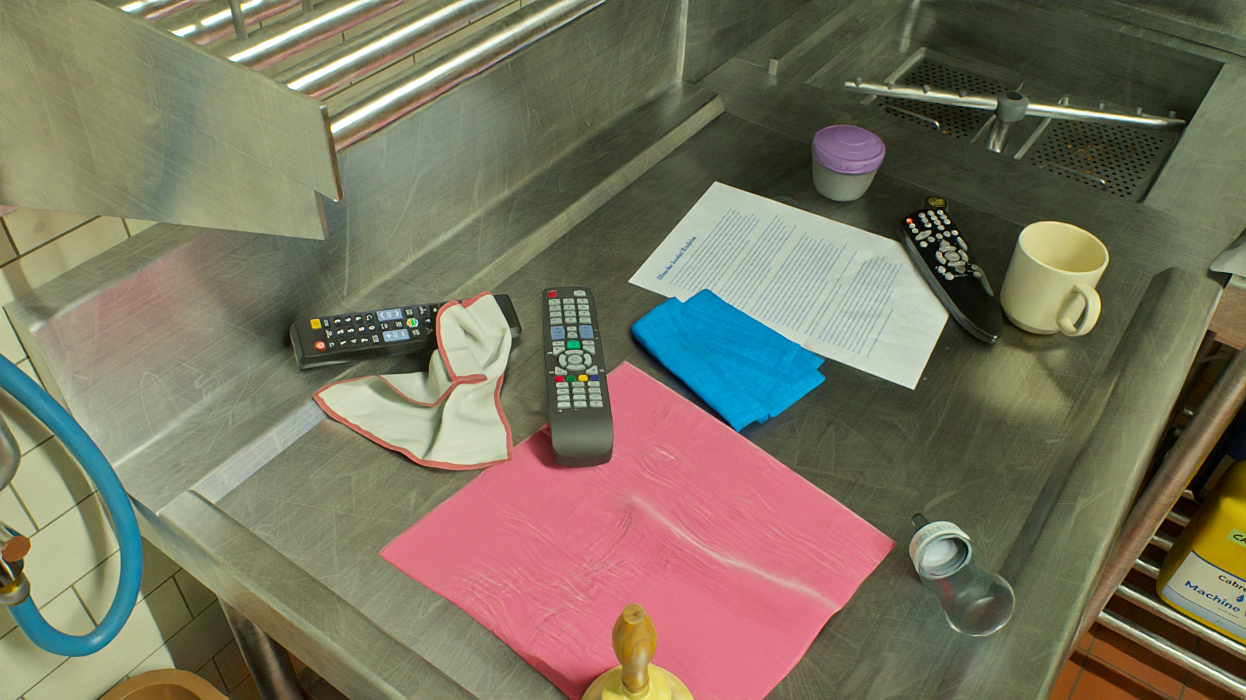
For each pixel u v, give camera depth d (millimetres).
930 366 941
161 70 416
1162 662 1698
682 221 1086
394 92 403
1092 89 1584
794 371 919
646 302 989
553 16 465
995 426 889
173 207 494
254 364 869
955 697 679
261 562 732
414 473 822
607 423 814
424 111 913
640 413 880
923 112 1526
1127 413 880
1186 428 1210
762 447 859
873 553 783
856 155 1075
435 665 700
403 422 860
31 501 776
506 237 1022
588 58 1095
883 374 928
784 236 1075
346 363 882
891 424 885
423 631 719
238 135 409
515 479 820
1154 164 1448
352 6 459
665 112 1213
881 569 774
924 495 829
